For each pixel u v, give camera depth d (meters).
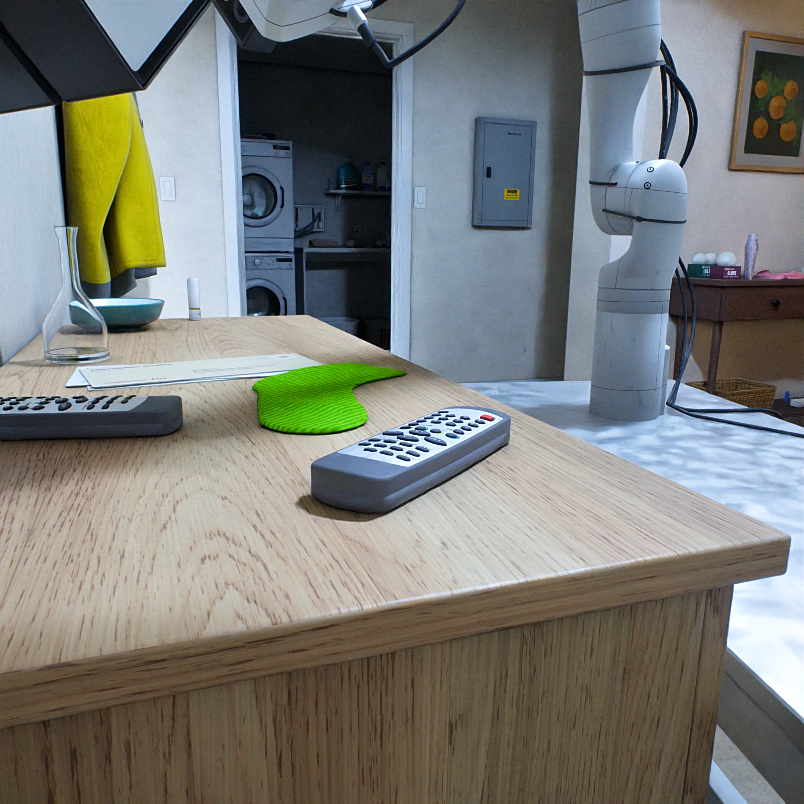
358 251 5.920
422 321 4.141
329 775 0.290
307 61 5.845
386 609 0.265
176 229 3.570
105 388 0.643
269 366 0.753
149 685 0.239
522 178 4.089
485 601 0.280
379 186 6.302
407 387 0.668
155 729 0.259
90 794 0.256
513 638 0.308
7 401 0.496
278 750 0.279
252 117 5.965
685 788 0.372
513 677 0.313
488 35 3.907
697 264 3.082
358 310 6.653
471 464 0.428
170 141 3.473
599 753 0.342
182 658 0.241
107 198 1.460
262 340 0.979
